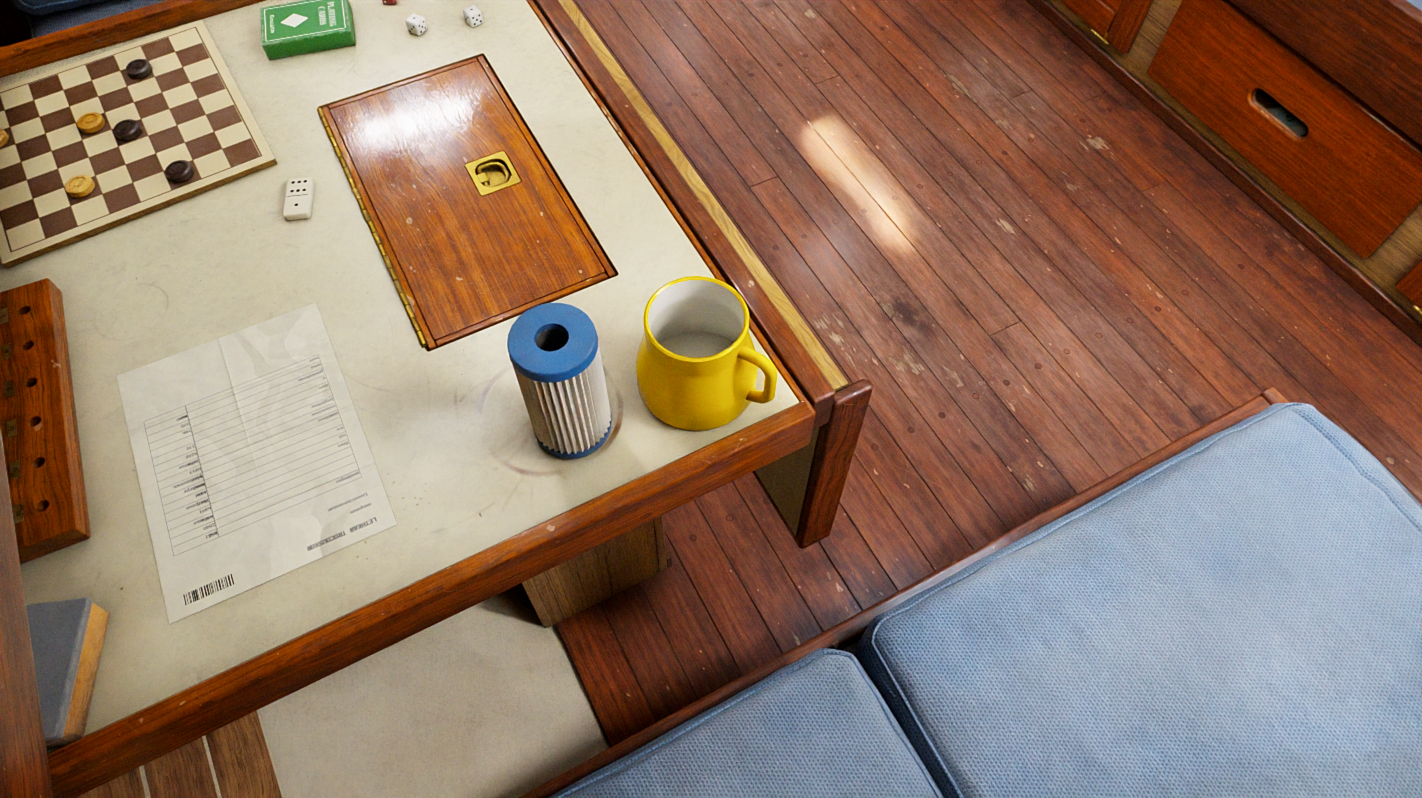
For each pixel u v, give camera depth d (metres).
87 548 0.685
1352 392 1.606
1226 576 0.908
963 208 1.832
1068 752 0.824
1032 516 1.481
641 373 0.724
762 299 0.809
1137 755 0.821
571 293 0.815
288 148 0.906
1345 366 1.634
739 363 0.699
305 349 0.779
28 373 0.743
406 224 0.854
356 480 0.714
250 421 0.742
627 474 0.718
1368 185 1.614
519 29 1.003
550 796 0.830
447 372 0.768
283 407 0.749
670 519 1.477
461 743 1.156
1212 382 1.616
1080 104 1.992
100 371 0.768
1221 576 0.908
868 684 0.869
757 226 1.806
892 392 1.604
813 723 0.837
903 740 0.842
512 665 1.292
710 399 0.705
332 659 0.644
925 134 1.942
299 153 0.903
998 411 1.584
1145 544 0.927
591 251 0.837
